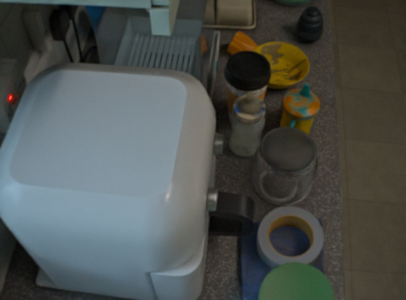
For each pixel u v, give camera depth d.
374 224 1.883
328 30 1.183
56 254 0.644
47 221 0.574
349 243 1.838
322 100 1.052
